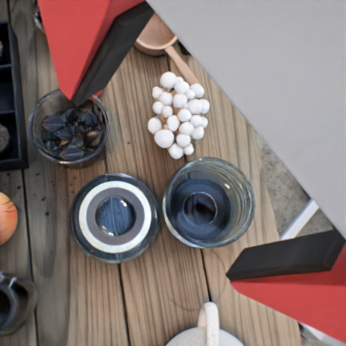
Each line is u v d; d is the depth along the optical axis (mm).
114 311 505
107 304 506
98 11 56
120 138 557
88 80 73
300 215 1262
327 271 63
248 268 79
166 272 522
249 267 80
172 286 518
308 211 1267
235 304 521
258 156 573
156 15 592
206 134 573
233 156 569
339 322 65
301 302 69
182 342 454
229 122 581
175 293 517
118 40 63
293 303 72
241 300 523
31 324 491
